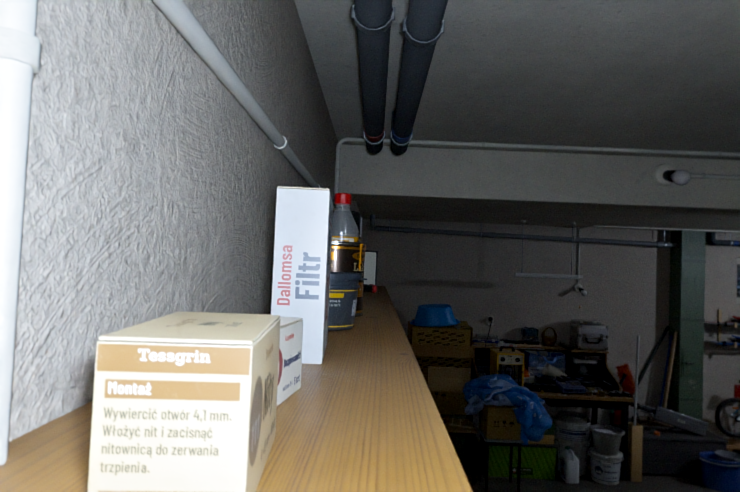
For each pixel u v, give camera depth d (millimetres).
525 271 5760
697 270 5534
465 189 2162
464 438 5220
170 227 441
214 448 177
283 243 463
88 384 323
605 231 5773
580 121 1710
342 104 1631
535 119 1708
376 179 2165
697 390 5487
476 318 5742
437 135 1970
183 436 177
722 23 1011
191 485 176
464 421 4984
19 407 260
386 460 241
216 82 547
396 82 1413
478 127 1834
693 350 5497
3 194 218
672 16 992
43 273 274
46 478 208
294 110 1044
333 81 1426
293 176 1064
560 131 1842
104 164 331
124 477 175
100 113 324
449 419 4957
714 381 5707
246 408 178
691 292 5525
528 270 5760
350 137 2034
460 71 1315
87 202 313
